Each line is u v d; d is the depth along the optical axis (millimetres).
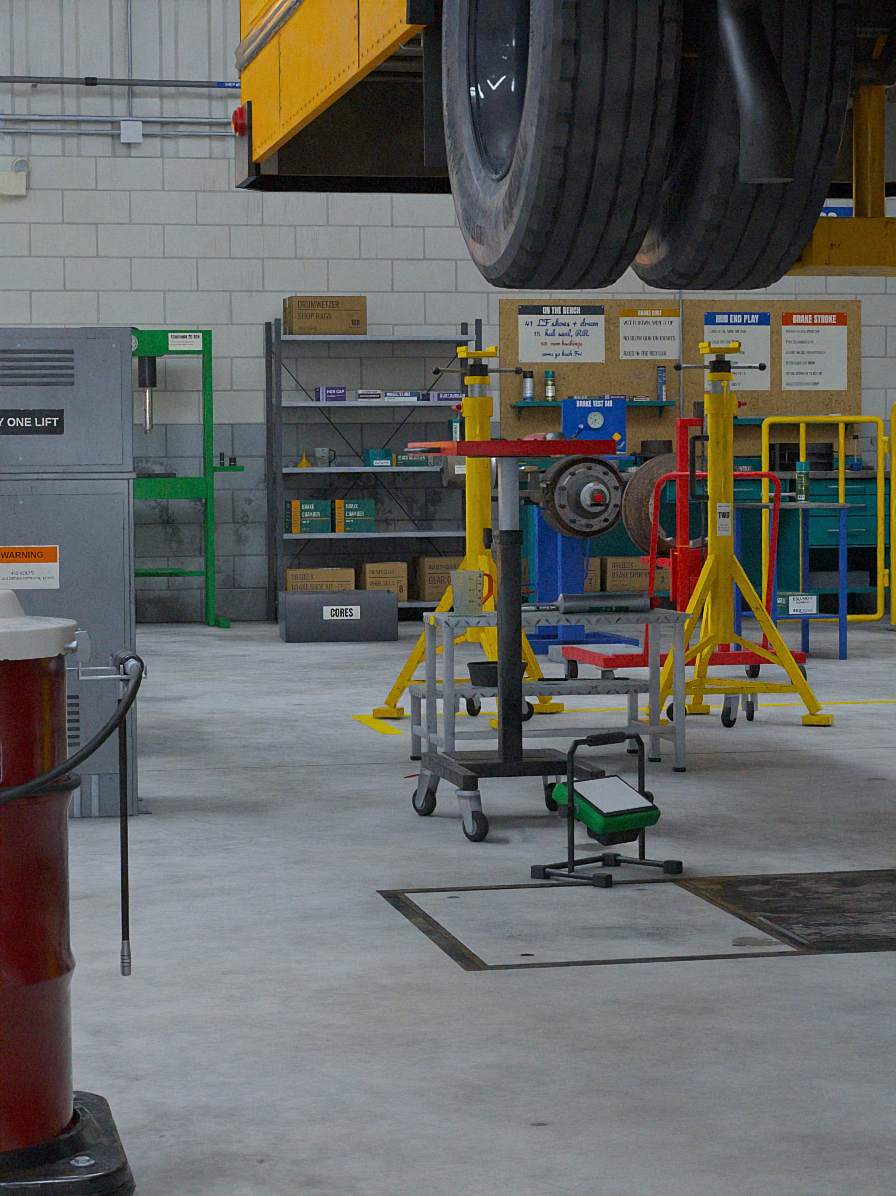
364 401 16131
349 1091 4153
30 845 3382
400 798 7756
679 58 4927
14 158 16099
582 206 5058
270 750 9078
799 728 9665
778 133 4467
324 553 16589
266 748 9142
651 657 8613
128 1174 3371
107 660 7387
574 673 11723
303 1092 4149
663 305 16925
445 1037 4536
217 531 16448
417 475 16681
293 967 5176
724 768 8438
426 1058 4377
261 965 5199
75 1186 3305
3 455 7304
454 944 5423
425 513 16705
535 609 8488
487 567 9979
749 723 9863
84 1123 3491
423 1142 3838
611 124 4931
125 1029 4621
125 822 3719
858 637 14523
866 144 5479
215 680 12018
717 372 9810
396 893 6067
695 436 9812
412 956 5280
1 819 3345
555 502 13051
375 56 6524
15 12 16080
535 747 9101
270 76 8336
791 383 17115
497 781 8147
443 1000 4847
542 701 10306
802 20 4936
